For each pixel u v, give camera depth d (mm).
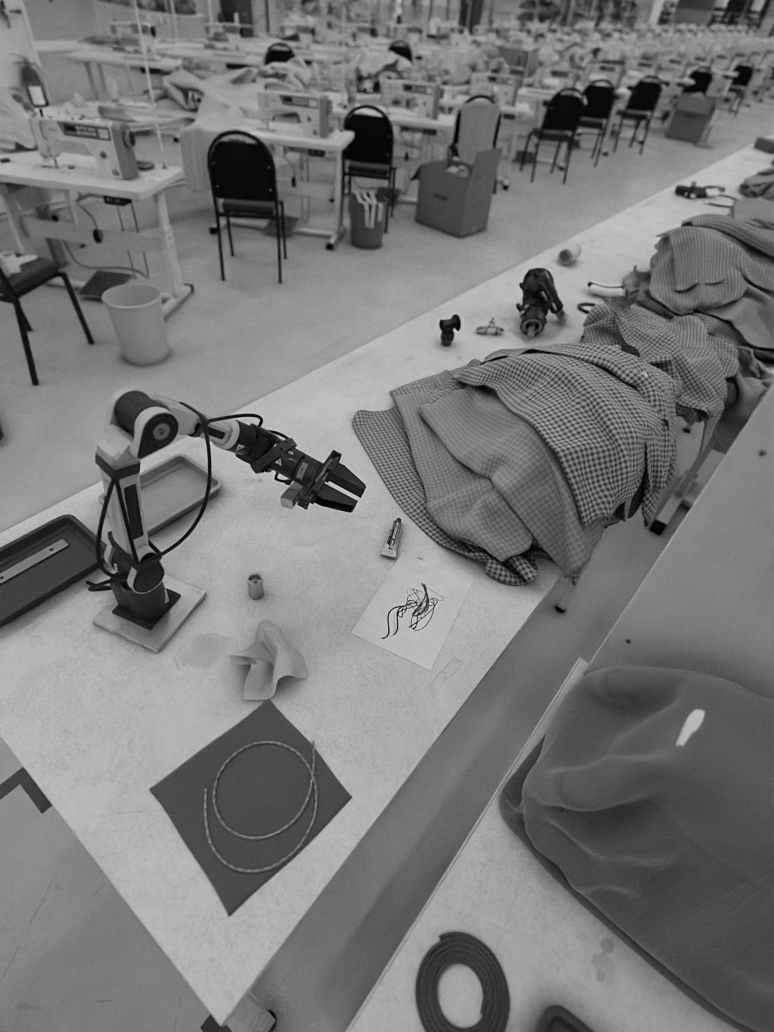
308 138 4177
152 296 3109
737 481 663
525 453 1160
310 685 974
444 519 1240
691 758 636
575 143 8303
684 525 738
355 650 1030
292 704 946
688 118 9264
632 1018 688
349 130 4532
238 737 898
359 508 1301
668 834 649
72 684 943
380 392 1666
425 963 712
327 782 859
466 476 1328
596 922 757
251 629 1046
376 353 1833
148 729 898
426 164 5031
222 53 7098
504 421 1296
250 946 711
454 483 1336
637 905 718
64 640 1000
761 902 604
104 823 798
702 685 714
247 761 873
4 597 1050
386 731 925
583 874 744
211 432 913
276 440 1028
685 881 654
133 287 3083
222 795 835
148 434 791
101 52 6594
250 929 723
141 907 731
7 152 3307
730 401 1953
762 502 658
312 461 1029
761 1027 668
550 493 1136
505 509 1158
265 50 7955
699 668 846
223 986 681
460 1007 684
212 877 759
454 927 741
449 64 6885
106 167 3083
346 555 1195
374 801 846
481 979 701
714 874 618
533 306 1973
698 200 3567
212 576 1128
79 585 1088
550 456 1135
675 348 1691
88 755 862
